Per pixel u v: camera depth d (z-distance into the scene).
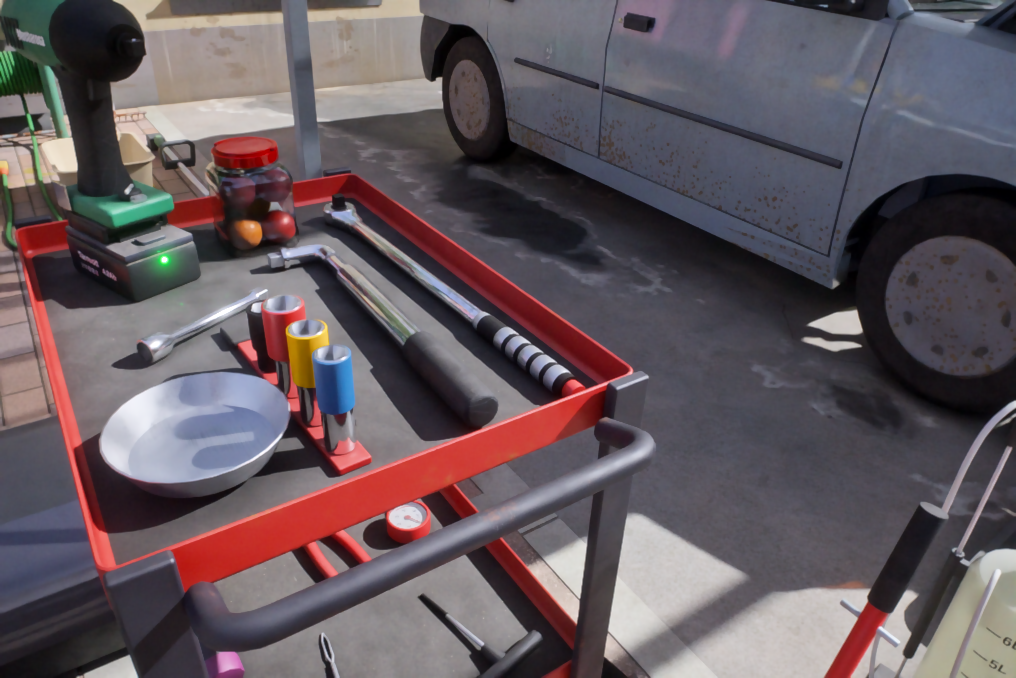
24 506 1.147
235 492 0.496
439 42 3.622
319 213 0.925
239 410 0.554
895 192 2.081
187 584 0.431
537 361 0.615
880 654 1.334
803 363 2.184
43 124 3.826
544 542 1.535
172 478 0.488
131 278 0.698
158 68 4.326
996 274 1.783
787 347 2.260
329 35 4.800
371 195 0.939
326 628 0.803
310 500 0.456
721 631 1.366
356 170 3.515
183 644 0.430
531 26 2.981
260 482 0.506
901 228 1.948
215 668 0.708
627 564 1.497
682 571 1.486
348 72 4.981
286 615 0.381
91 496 0.486
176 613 0.417
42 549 1.113
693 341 2.268
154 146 3.648
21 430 1.305
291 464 0.523
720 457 1.798
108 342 0.650
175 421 0.539
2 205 2.988
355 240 0.859
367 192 0.948
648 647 1.327
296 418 0.559
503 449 0.538
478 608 0.834
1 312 2.255
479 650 0.788
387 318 0.658
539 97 3.067
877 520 1.631
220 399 0.558
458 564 0.888
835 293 2.591
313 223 0.897
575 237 2.924
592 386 0.621
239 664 0.725
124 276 0.698
